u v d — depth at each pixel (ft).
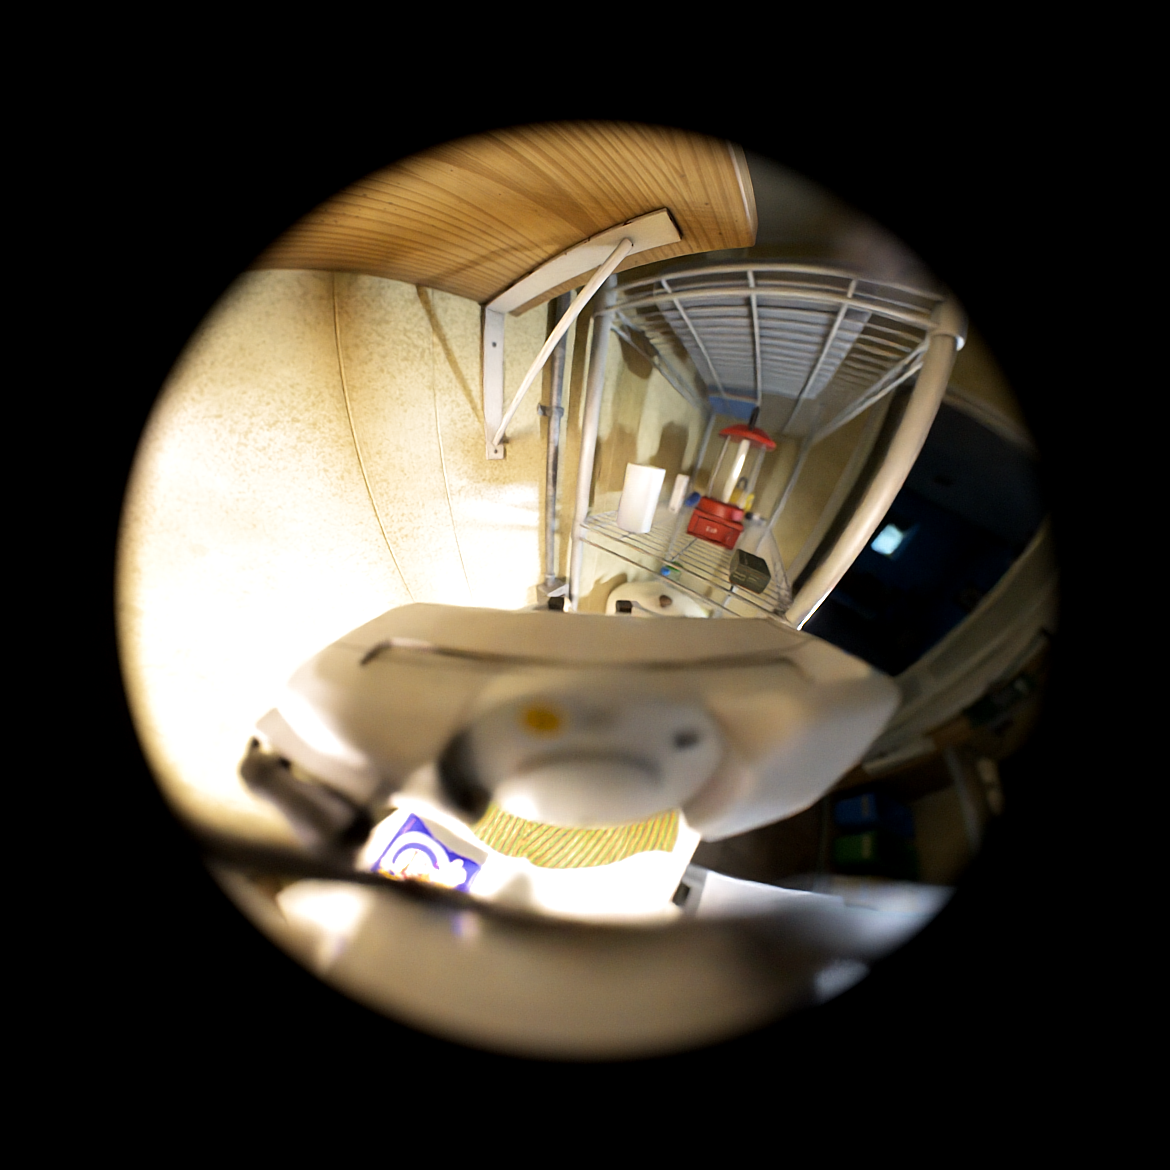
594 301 0.555
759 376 0.881
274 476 0.260
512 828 0.829
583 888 0.637
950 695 1.126
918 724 1.496
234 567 0.236
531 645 0.208
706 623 0.277
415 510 0.626
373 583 0.606
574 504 1.276
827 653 0.172
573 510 1.297
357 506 0.471
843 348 0.378
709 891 0.667
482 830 0.781
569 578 1.515
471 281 0.279
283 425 0.227
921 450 2.572
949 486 2.577
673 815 0.917
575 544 1.325
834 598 10.257
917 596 6.455
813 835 2.053
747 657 0.195
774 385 0.939
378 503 0.518
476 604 1.054
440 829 0.745
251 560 0.271
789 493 2.105
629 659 0.194
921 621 6.086
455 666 0.173
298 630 0.429
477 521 0.846
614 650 0.208
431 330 0.355
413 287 0.245
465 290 0.309
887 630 7.989
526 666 0.187
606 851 0.785
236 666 0.267
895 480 0.308
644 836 0.838
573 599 1.613
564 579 1.595
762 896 0.579
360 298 0.186
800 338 0.458
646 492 1.066
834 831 1.902
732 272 0.331
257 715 0.327
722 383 1.217
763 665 0.192
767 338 0.547
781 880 1.603
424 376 0.424
